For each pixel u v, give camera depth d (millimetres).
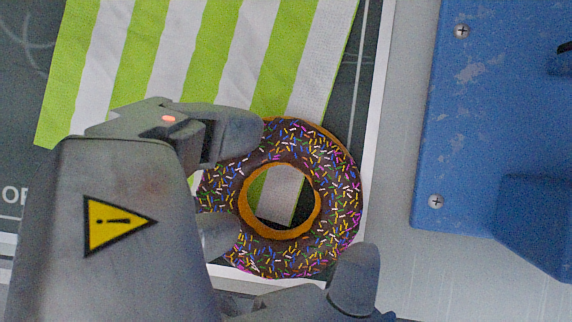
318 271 248
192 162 152
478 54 244
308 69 263
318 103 264
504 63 243
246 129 182
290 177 270
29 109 287
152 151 107
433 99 249
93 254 74
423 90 258
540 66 241
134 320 69
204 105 171
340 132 265
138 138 112
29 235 80
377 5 257
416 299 269
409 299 269
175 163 108
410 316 270
